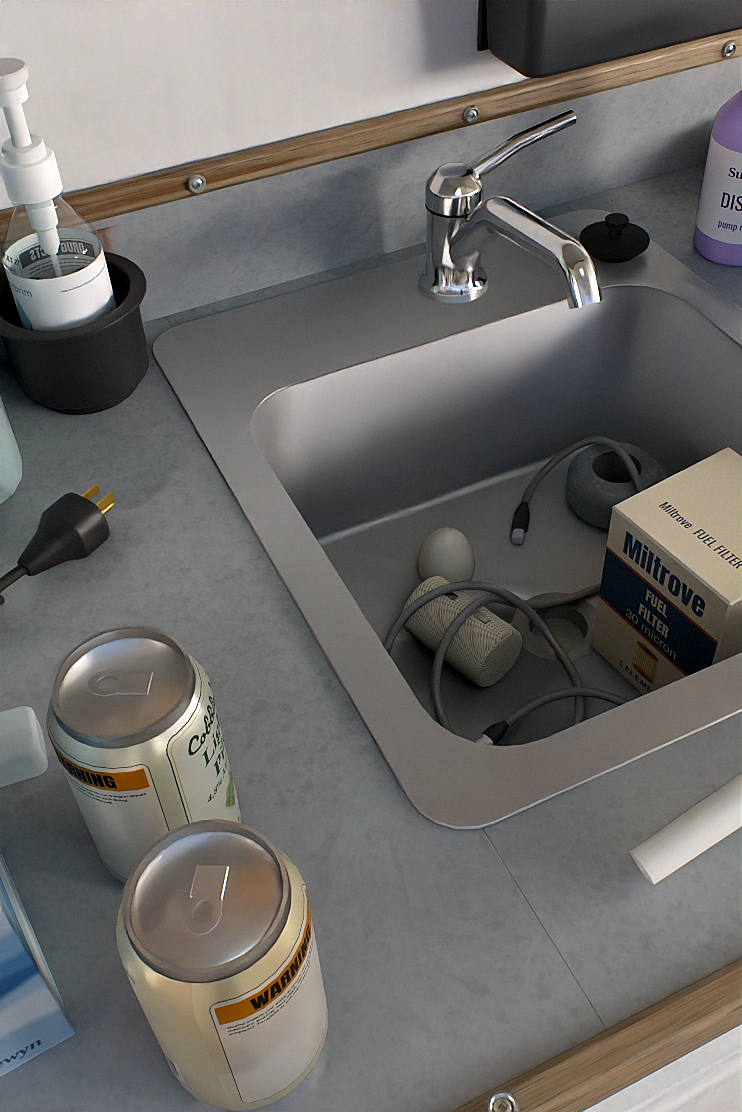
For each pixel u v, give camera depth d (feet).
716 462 2.332
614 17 2.475
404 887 1.633
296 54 2.468
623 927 1.576
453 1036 1.479
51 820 1.737
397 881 1.640
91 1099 1.441
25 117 2.304
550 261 2.225
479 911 1.602
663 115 2.998
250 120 2.520
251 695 1.894
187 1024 1.197
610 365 2.888
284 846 1.688
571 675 2.488
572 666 2.500
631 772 1.755
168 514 2.222
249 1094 1.348
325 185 2.688
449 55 2.631
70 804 1.756
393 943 1.573
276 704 1.878
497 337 2.679
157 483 2.290
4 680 1.939
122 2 2.242
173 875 1.233
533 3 2.380
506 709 2.450
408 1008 1.508
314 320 2.674
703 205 2.730
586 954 1.550
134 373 2.437
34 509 2.249
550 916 1.592
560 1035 1.474
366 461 2.743
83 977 1.557
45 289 2.248
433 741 1.803
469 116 2.697
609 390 2.941
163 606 2.047
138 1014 1.517
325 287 2.775
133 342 2.400
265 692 1.897
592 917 1.588
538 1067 1.428
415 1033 1.484
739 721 1.815
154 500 2.253
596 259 2.815
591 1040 1.448
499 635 2.404
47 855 1.694
